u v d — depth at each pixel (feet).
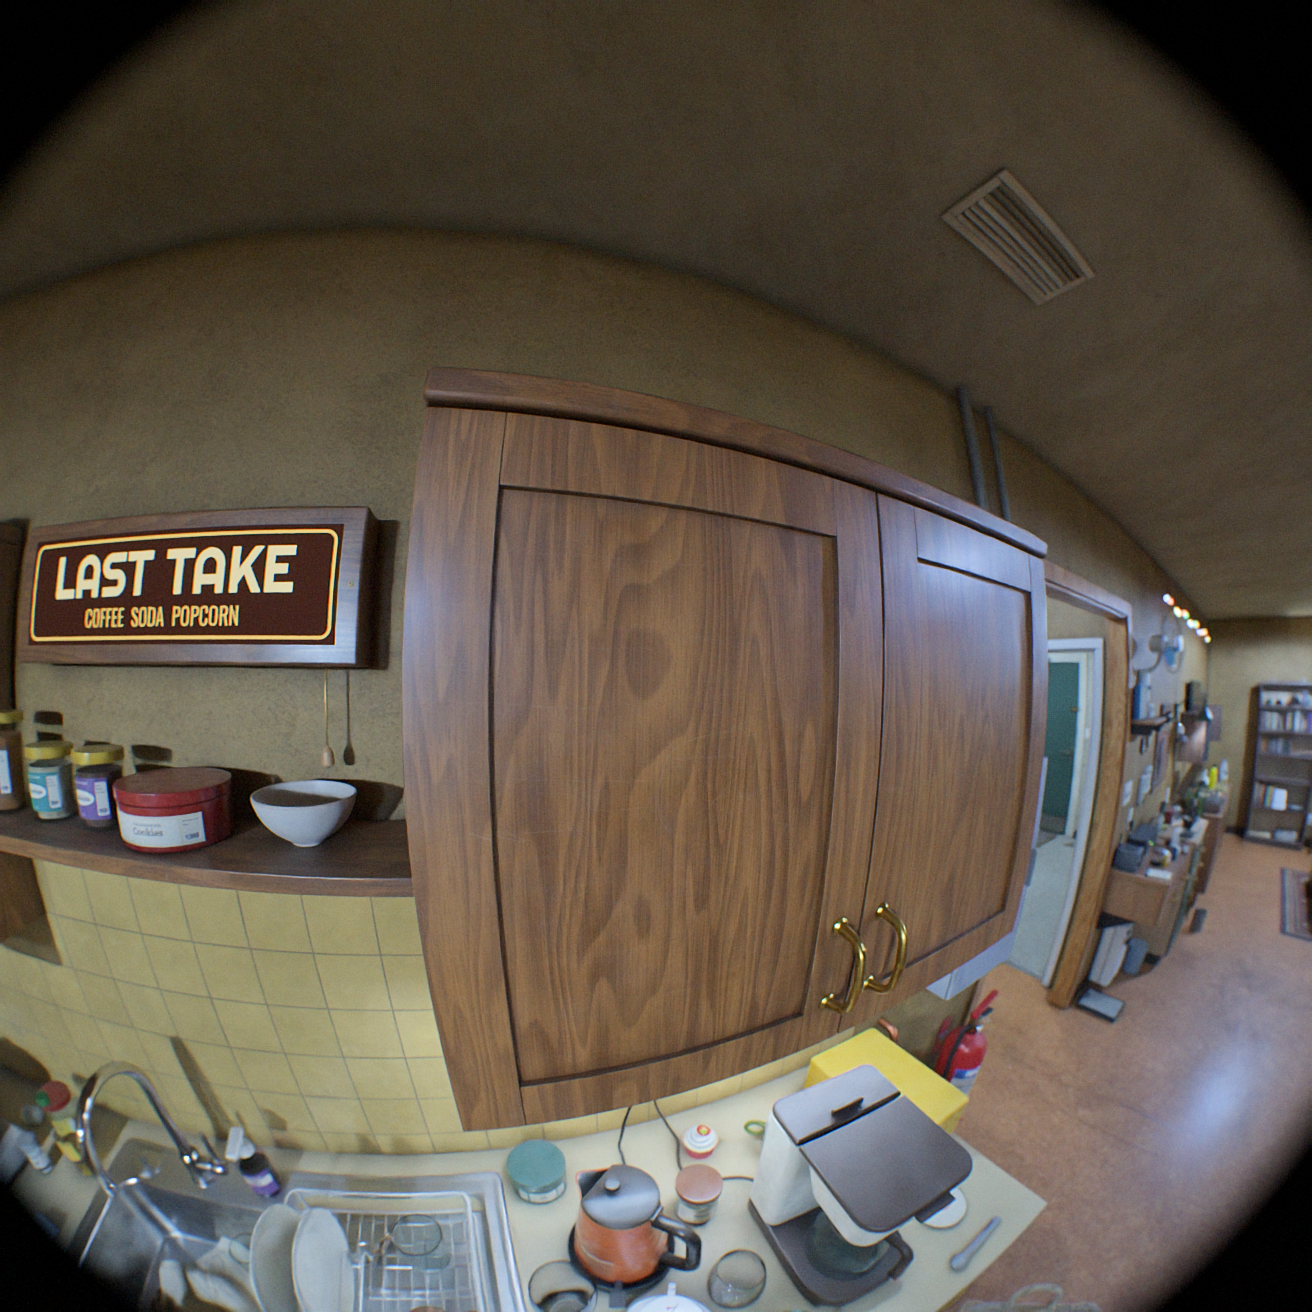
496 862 1.011
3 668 0.975
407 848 1.534
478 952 0.966
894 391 2.917
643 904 1.136
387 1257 1.008
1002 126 0.814
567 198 1.701
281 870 1.174
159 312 1.247
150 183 0.707
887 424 2.867
